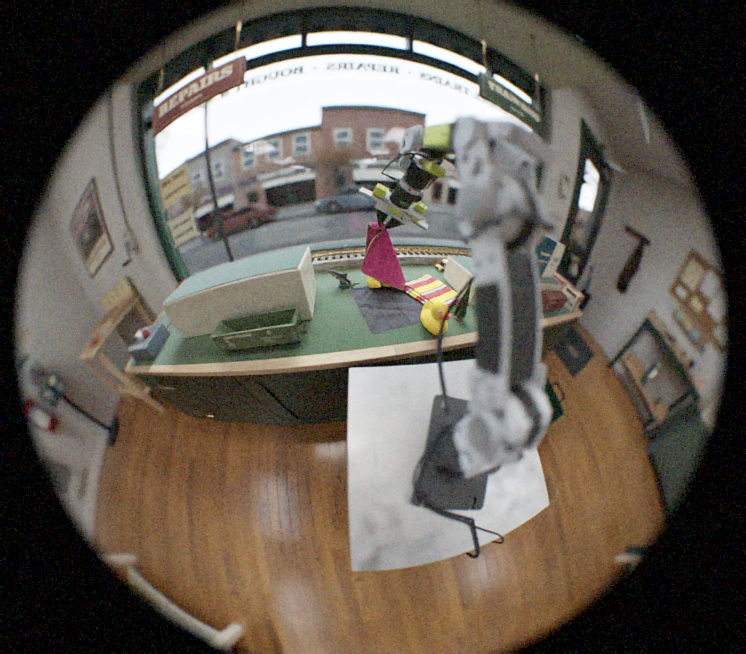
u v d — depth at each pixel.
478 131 0.068
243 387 0.435
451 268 0.592
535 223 0.092
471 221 0.127
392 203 0.347
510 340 0.122
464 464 0.154
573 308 0.531
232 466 0.554
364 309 0.506
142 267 0.426
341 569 0.242
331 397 0.555
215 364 0.348
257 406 0.539
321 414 0.666
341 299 0.546
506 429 0.108
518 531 0.245
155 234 0.392
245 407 0.537
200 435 0.623
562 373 0.915
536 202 0.082
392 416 0.289
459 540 0.109
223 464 0.545
